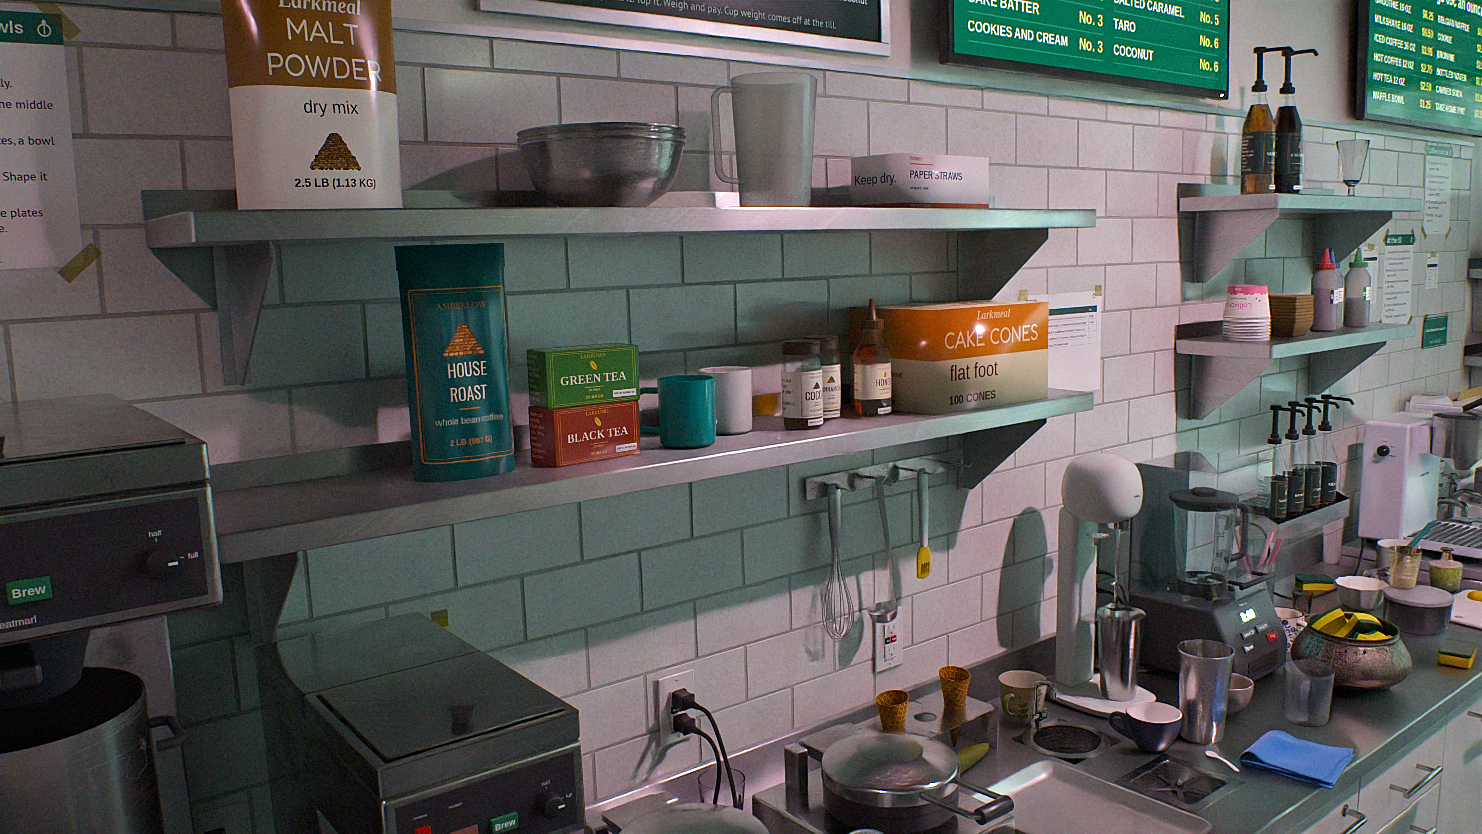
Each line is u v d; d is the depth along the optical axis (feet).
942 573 7.211
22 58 3.877
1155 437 8.592
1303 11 9.408
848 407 6.340
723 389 5.424
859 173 6.039
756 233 5.744
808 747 5.864
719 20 5.689
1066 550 7.438
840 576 6.651
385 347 4.826
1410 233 11.171
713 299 5.874
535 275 5.230
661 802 5.266
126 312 4.185
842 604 6.685
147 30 4.121
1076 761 6.717
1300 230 9.703
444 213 4.102
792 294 6.200
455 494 4.290
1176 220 8.467
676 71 5.588
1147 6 7.643
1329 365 9.925
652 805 5.239
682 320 5.767
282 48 3.982
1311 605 9.263
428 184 4.867
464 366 4.519
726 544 6.096
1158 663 7.907
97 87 4.040
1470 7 11.171
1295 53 8.369
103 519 2.631
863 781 5.329
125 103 4.104
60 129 3.978
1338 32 9.836
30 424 3.102
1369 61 9.821
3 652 2.698
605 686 5.712
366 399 4.798
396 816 3.312
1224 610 7.596
